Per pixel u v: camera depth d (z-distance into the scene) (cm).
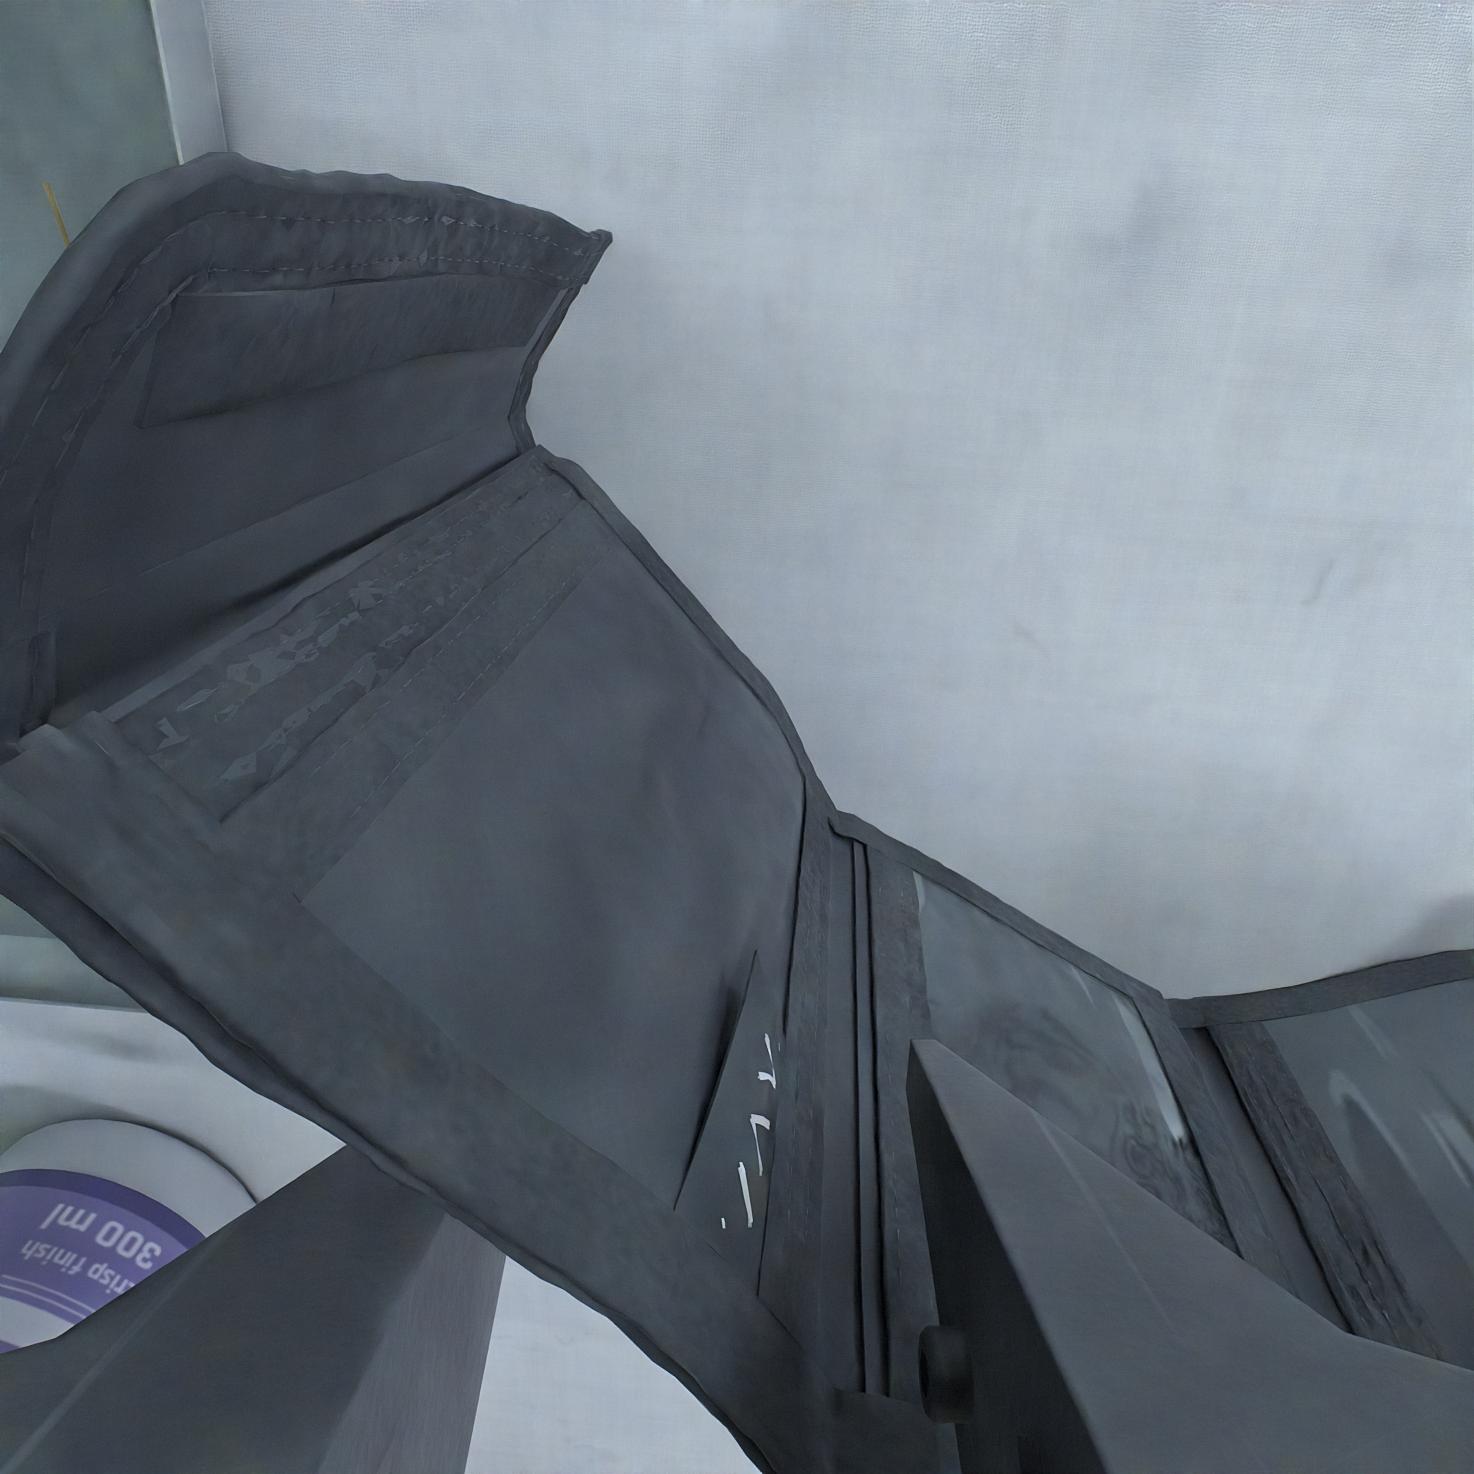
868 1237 9.5
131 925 5.6
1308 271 12.9
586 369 14.0
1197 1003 17.7
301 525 8.5
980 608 15.1
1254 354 13.4
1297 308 13.1
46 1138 20.3
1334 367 13.4
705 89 12.5
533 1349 23.4
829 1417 7.7
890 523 14.6
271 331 6.5
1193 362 13.5
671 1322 6.9
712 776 12.2
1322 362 13.4
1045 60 12.1
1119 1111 13.6
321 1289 5.7
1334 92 12.1
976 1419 6.9
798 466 14.4
